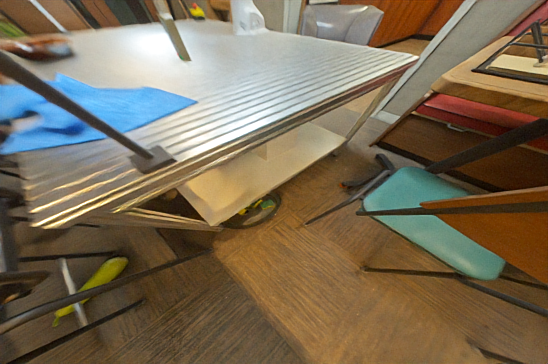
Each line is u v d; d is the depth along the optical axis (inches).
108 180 8.34
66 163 9.09
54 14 30.29
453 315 23.98
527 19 25.05
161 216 14.30
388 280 26.81
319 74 17.11
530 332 22.77
